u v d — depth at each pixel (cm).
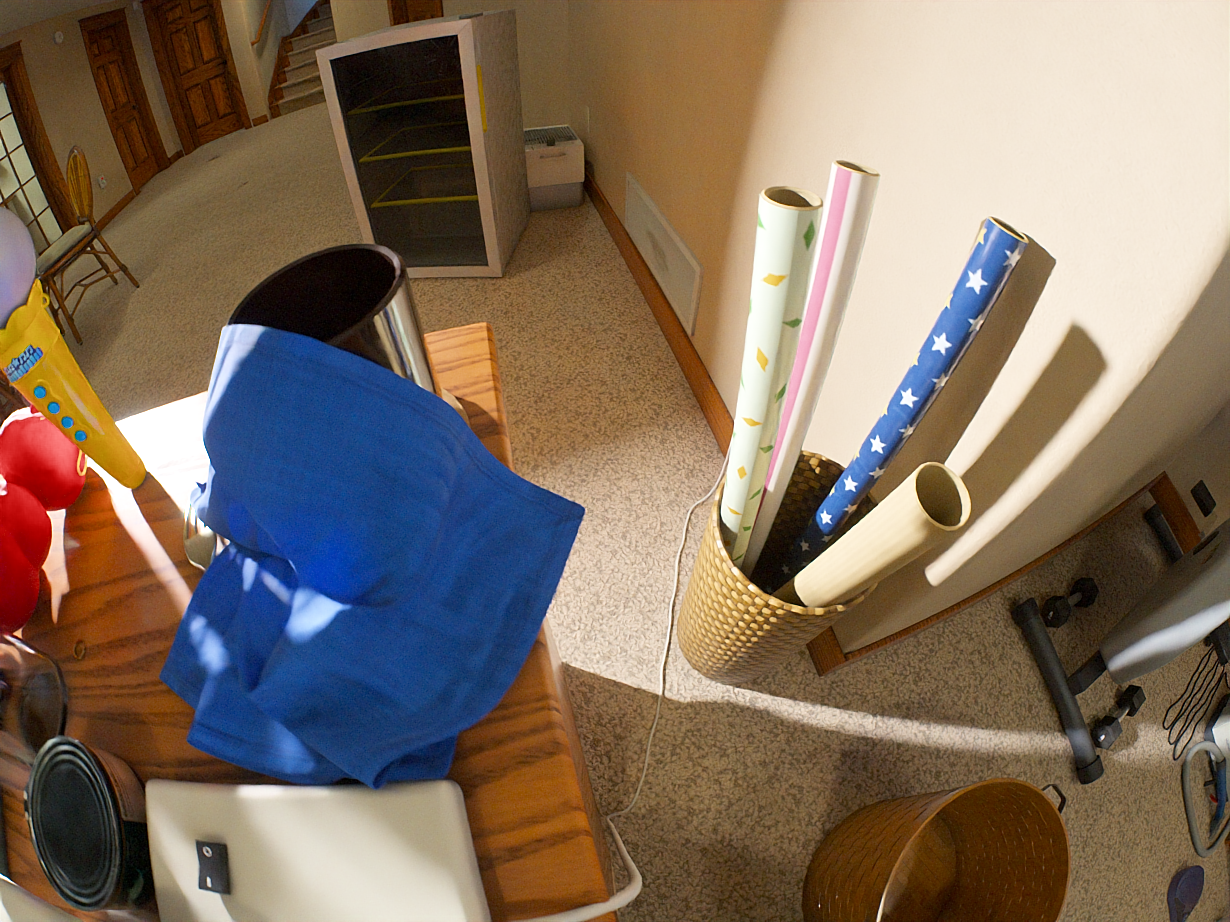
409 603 19.2
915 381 43.6
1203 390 38.7
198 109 354.1
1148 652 52.8
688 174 100.9
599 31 132.0
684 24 79.0
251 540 19.7
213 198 249.4
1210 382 37.4
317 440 15.6
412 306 18.4
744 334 94.8
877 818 57.0
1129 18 11.6
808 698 82.1
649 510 106.8
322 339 22.0
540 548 22.0
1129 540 98.1
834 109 50.8
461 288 156.5
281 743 15.2
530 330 142.5
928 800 50.3
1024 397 36.7
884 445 49.9
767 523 67.3
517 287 156.1
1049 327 32.1
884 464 51.7
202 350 142.8
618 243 168.6
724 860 64.9
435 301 152.3
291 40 399.2
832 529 62.2
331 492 16.5
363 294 21.2
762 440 44.3
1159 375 24.3
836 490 58.8
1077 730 65.6
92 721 14.1
